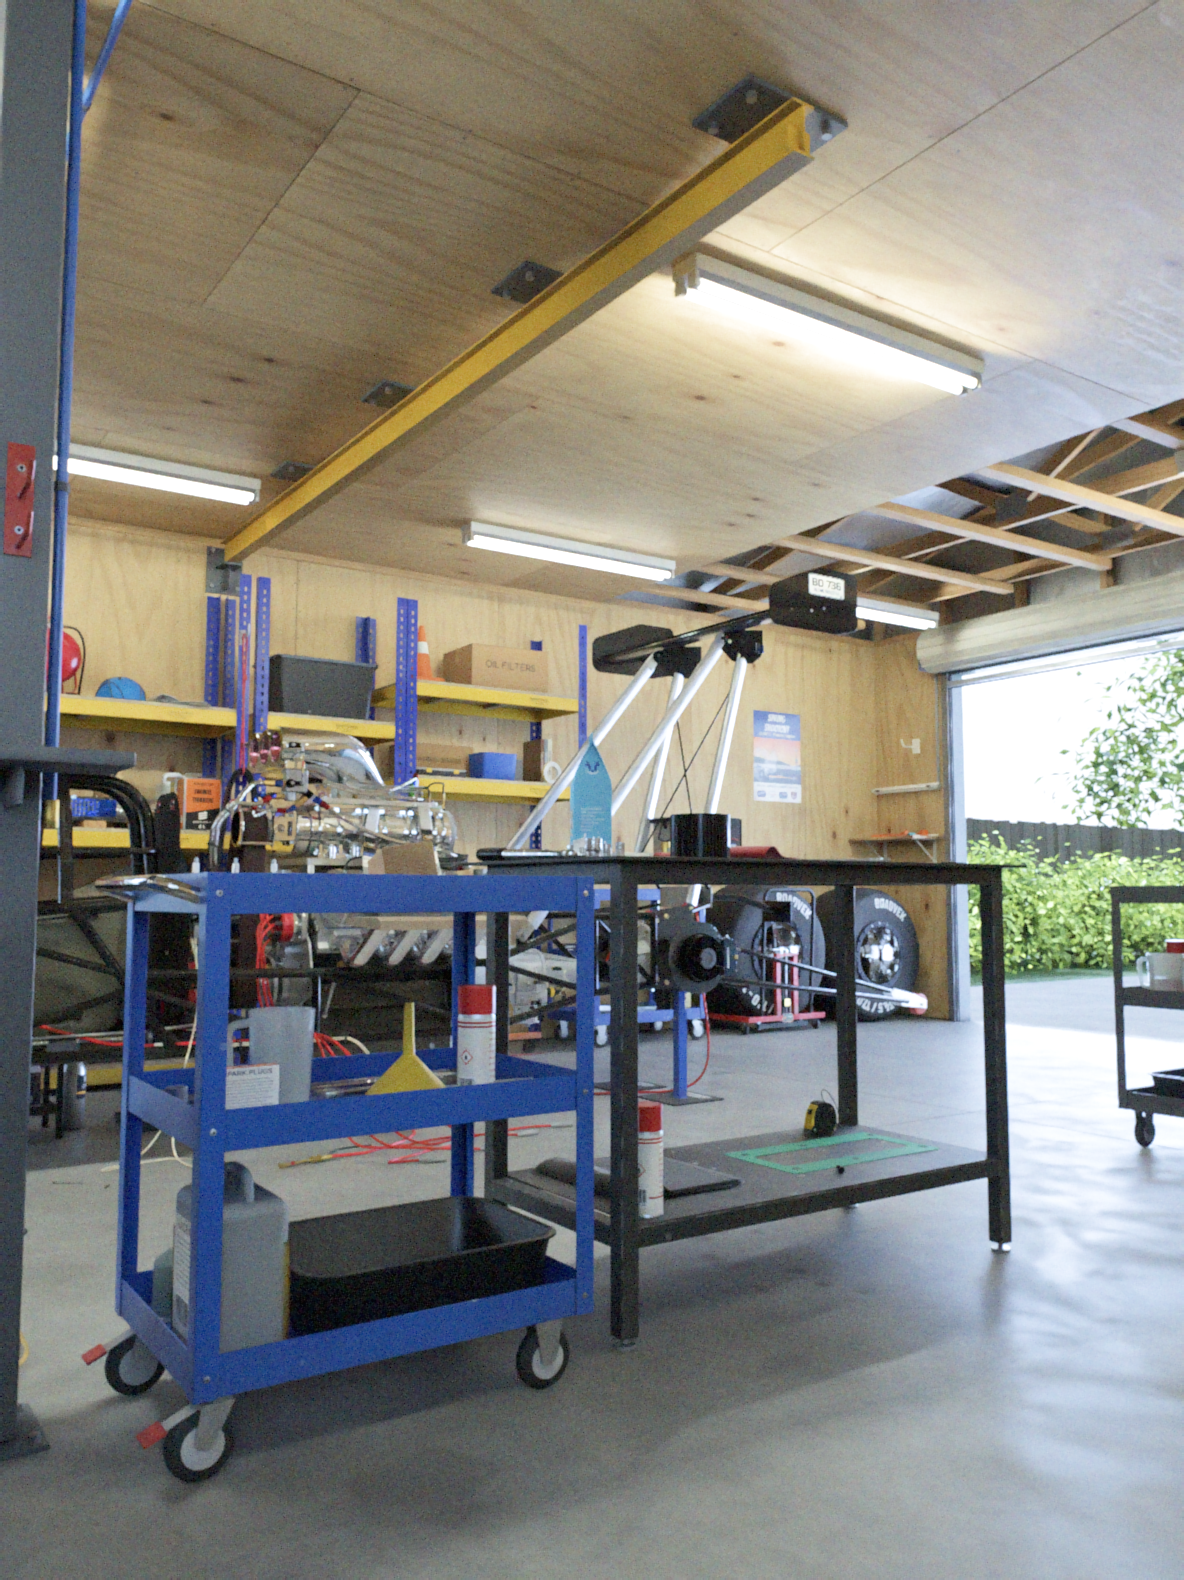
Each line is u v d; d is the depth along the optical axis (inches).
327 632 251.26
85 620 224.54
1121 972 158.47
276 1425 74.76
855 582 200.87
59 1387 80.50
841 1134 121.63
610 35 98.84
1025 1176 140.99
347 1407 77.38
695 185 118.18
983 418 178.24
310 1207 126.85
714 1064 233.92
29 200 77.18
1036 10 96.02
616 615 293.52
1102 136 111.96
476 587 271.18
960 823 318.34
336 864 165.01
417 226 127.10
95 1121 174.84
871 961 321.64
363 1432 73.79
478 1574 58.38
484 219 125.78
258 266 135.22
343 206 123.42
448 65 102.42
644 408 174.64
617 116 109.12
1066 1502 65.33
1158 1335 90.11
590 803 98.48
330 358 158.41
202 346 154.96
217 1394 66.83
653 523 228.73
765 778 317.08
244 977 151.37
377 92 105.88
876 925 310.29
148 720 226.92
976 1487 66.98
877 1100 193.05
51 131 78.23
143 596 230.76
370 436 181.98
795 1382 81.39
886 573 308.83
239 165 116.49
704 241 129.99
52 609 77.89
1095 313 146.04
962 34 98.70
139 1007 83.09
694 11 96.15
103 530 227.46
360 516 224.59
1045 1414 76.40
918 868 107.68
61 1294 99.22
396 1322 73.12
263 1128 69.40
